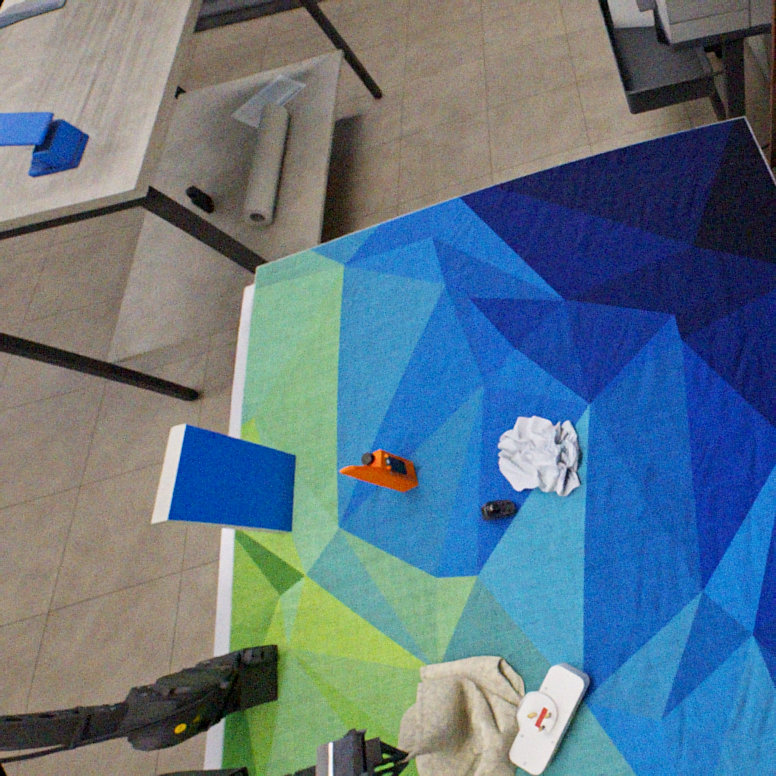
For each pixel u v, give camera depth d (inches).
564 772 29.53
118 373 59.80
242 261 51.19
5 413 69.24
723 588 33.82
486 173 84.11
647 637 32.69
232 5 103.39
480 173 84.17
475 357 40.26
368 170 85.84
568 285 42.51
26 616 58.29
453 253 44.09
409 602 33.36
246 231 66.84
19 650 56.80
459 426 38.15
